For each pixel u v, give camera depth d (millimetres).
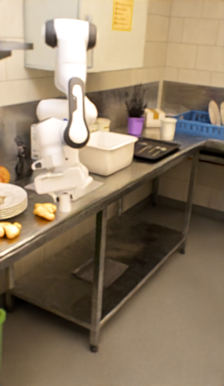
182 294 2765
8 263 1349
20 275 2596
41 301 2320
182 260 3181
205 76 3583
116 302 2355
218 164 3722
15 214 1571
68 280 2529
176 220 3856
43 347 2228
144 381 2056
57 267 2657
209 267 3110
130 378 2068
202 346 2314
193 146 2743
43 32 1599
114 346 2270
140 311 2568
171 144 2777
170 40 3642
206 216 3957
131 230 3218
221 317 2565
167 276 2958
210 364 2191
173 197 4079
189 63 3618
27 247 1418
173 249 2991
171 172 4010
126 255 2855
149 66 3468
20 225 1544
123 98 3168
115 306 2321
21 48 1534
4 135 2157
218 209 3882
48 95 2420
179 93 3721
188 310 2608
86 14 1975
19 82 2189
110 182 2041
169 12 3557
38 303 2319
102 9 2079
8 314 2461
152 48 3439
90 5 1986
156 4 3317
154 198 4097
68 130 1507
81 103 1520
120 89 3096
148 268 2716
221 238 3571
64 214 1659
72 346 2249
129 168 2268
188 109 3723
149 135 3023
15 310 2500
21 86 2209
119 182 2049
